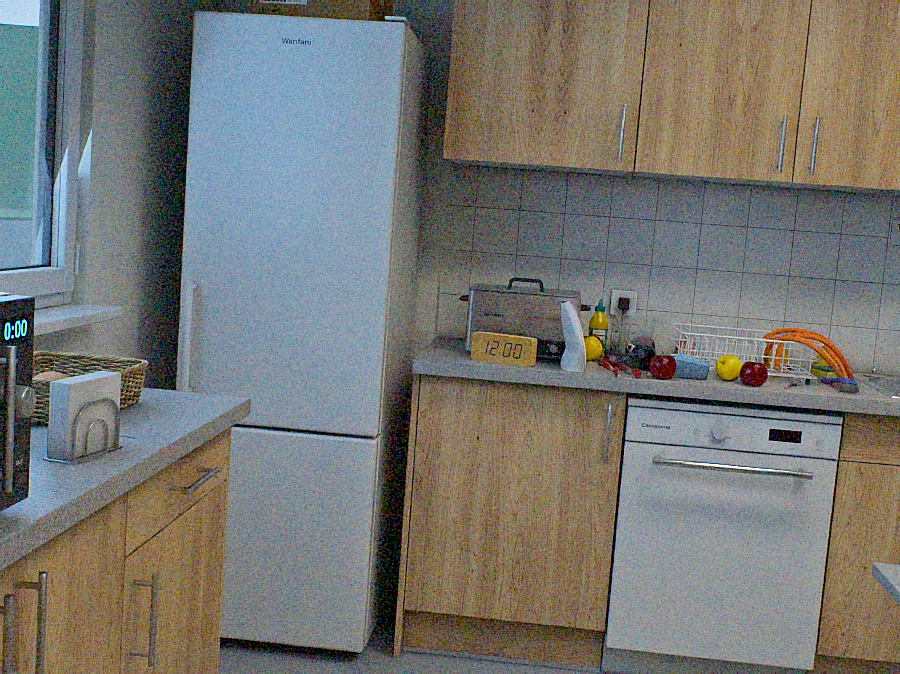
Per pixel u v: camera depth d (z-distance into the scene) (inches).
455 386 128.27
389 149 122.37
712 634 127.72
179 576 86.95
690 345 144.10
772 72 130.53
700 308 146.77
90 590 69.55
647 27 132.21
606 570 128.70
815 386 129.58
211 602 96.33
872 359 145.19
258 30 122.48
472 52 133.82
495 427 128.29
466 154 135.15
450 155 135.36
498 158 134.81
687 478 126.16
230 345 126.51
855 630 126.47
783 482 125.10
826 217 143.93
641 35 131.61
